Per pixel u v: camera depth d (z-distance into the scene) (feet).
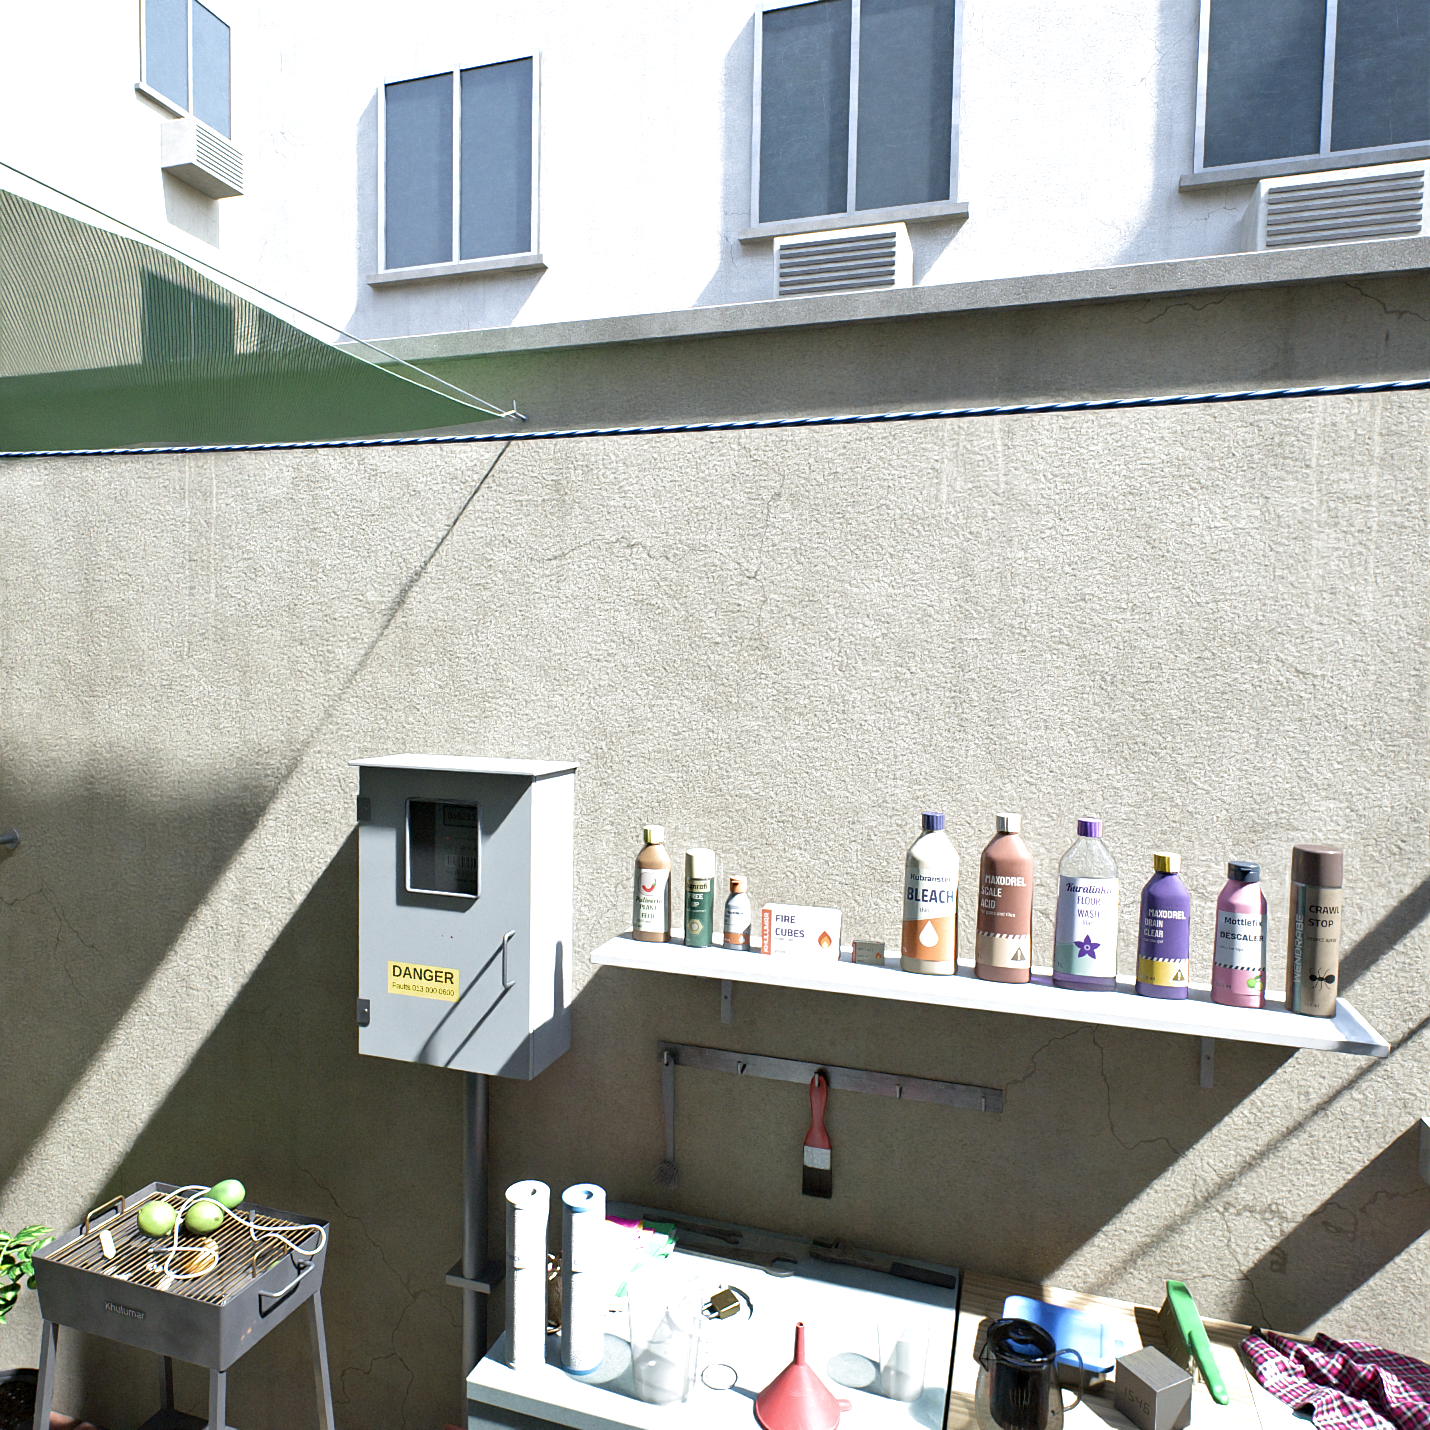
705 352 5.796
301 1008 6.895
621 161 18.547
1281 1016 4.643
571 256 18.939
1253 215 14.561
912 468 5.460
